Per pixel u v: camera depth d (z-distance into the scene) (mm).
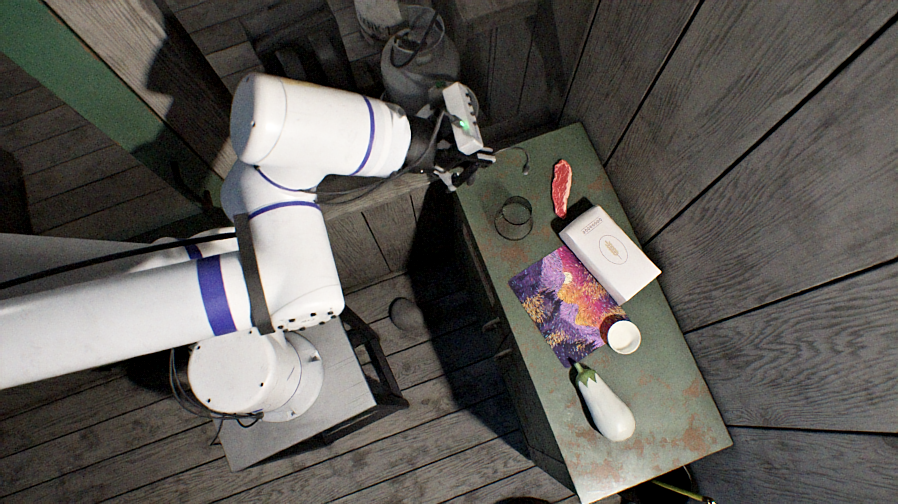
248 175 697
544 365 1220
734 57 763
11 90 2488
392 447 2063
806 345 829
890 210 604
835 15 584
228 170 1104
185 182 1087
